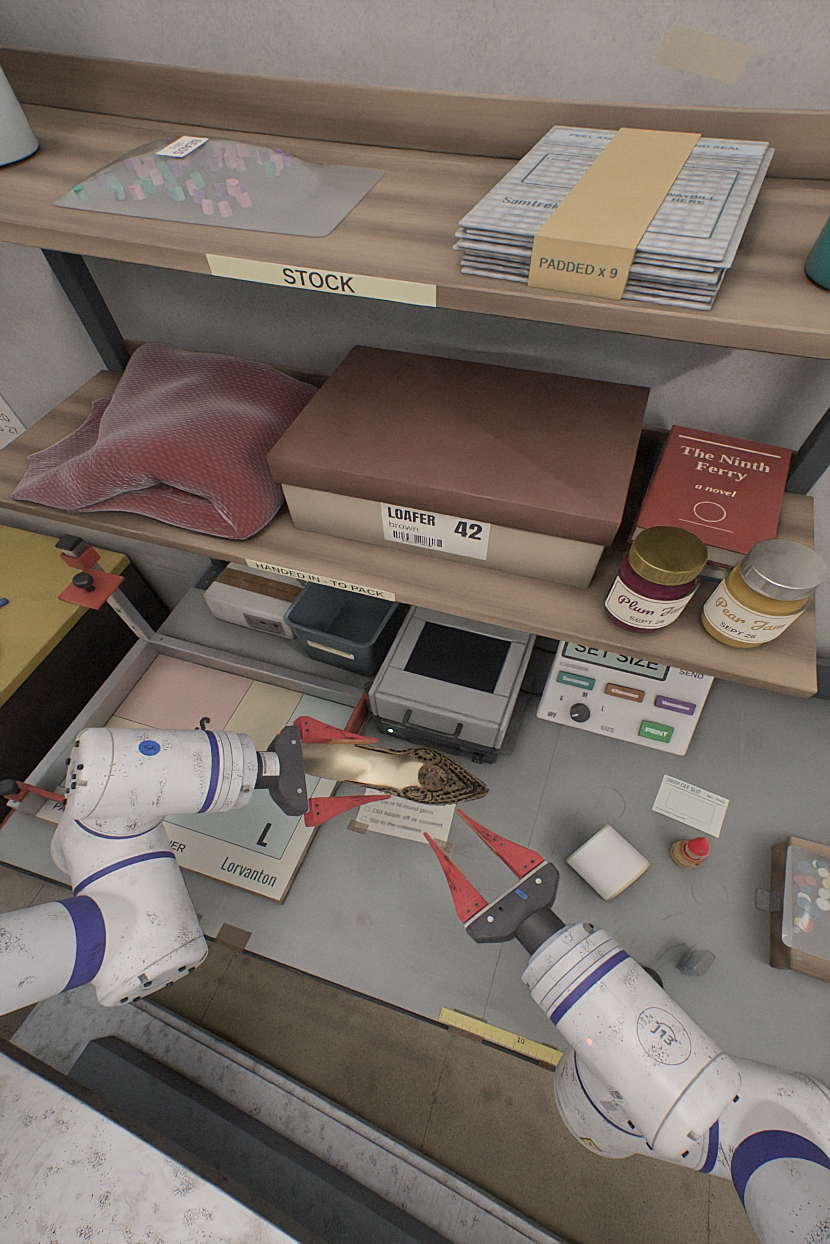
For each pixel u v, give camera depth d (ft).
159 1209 2.439
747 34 1.494
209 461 2.007
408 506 1.874
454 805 3.176
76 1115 2.607
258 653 3.773
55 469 2.149
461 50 1.666
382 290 1.324
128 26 1.868
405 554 2.101
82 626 4.612
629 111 1.549
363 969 2.734
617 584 1.758
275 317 2.556
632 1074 1.609
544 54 1.622
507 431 1.925
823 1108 1.848
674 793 3.194
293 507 2.075
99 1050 4.174
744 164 1.374
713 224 1.195
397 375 2.127
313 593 3.547
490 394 2.050
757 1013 2.622
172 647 3.577
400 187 1.596
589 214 1.228
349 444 1.896
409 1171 4.030
